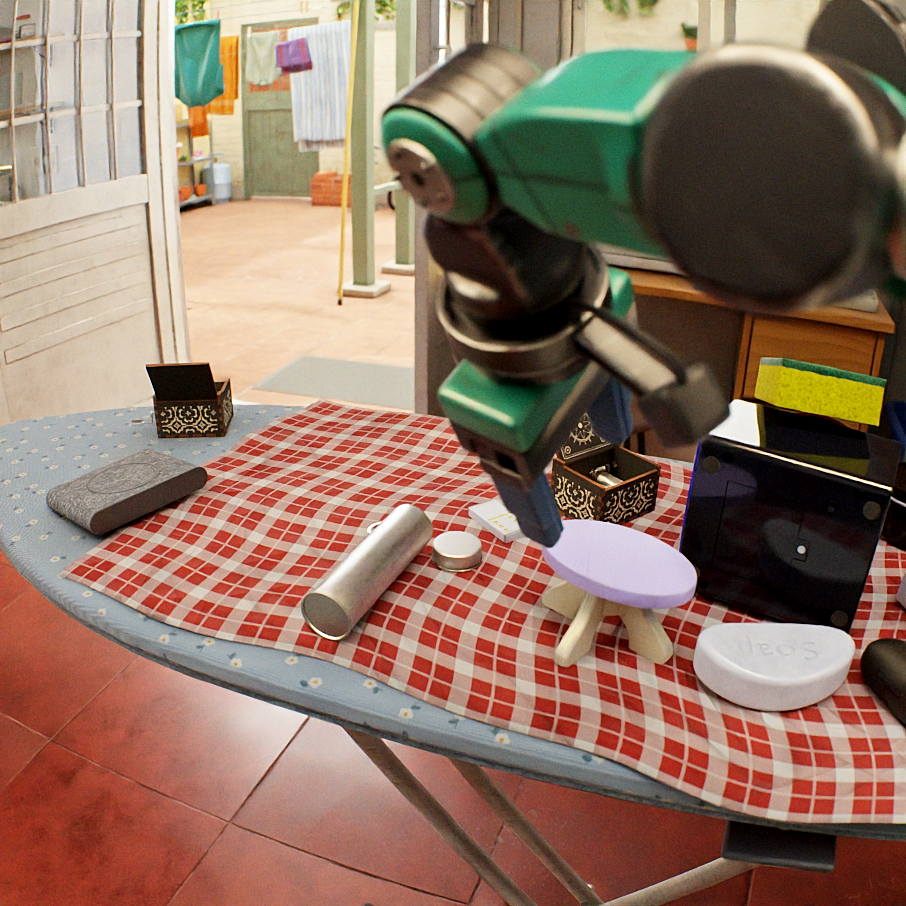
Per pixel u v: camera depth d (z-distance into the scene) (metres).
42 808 1.289
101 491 0.582
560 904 1.183
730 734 0.399
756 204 0.131
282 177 8.109
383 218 7.085
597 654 0.463
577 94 0.162
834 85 0.113
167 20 2.483
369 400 3.109
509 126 0.175
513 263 0.227
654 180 0.146
